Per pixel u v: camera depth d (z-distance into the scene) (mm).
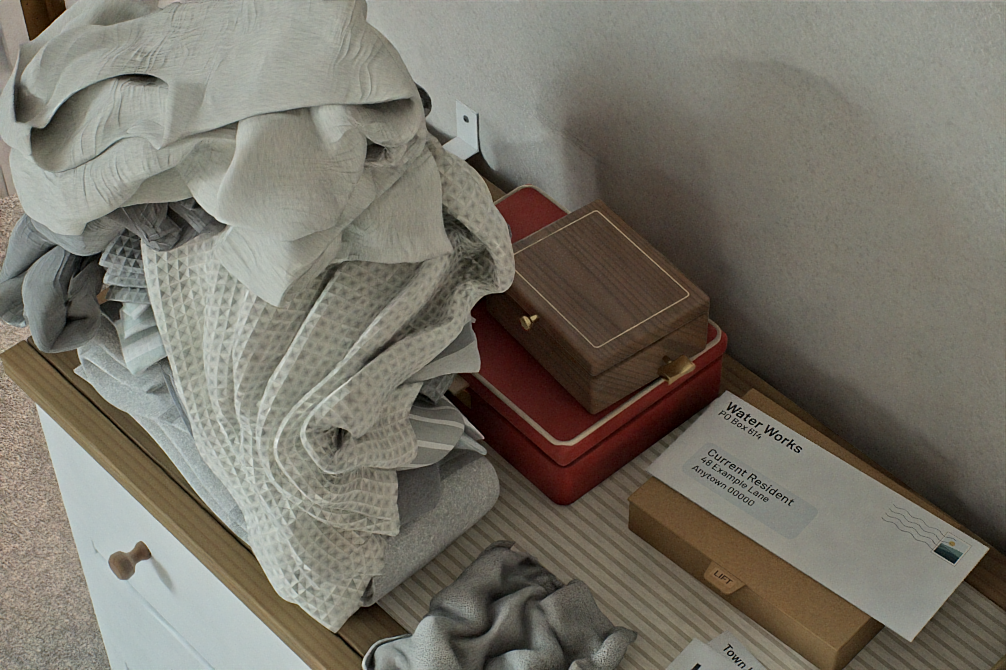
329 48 1327
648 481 1554
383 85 1302
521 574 1522
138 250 1533
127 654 1959
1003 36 1295
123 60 1390
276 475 1374
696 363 1595
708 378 1624
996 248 1406
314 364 1354
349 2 1345
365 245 1342
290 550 1468
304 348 1350
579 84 1687
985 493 1562
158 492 1604
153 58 1392
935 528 1516
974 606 1519
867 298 1545
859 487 1544
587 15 1627
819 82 1455
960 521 1606
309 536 1406
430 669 1442
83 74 1393
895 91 1399
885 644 1497
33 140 1412
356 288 1365
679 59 1566
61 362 1699
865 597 1476
